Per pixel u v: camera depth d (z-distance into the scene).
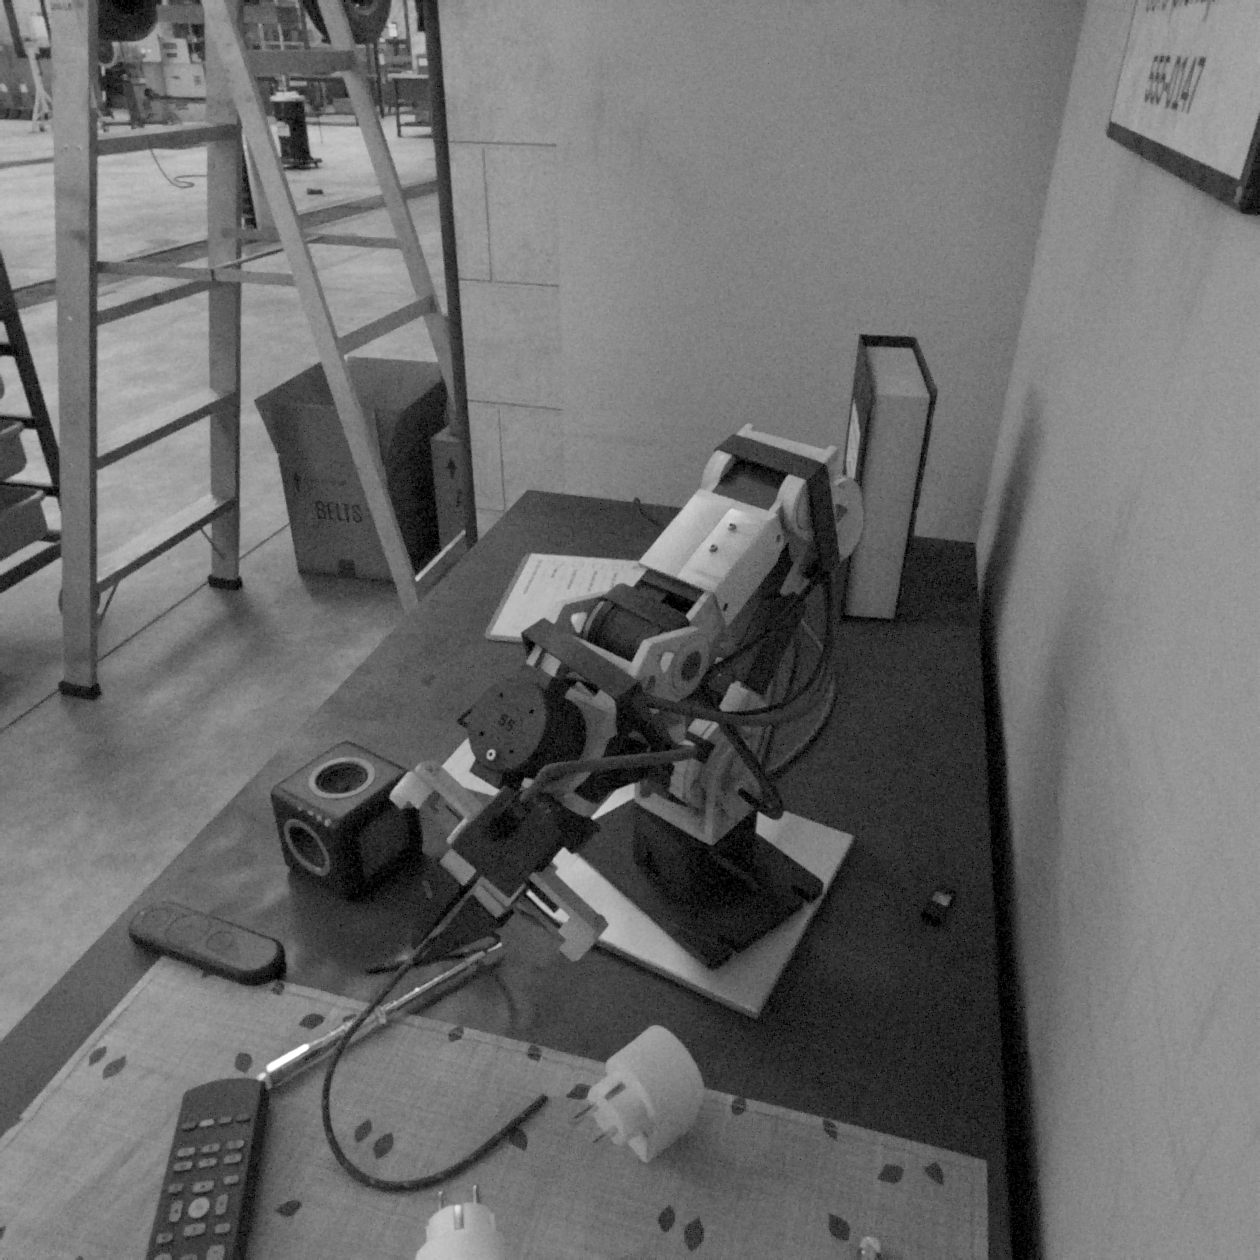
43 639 2.594
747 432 0.729
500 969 0.750
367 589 2.846
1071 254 1.056
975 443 1.533
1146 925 0.491
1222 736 0.428
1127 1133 0.474
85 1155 0.621
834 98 1.360
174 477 3.560
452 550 2.188
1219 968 0.395
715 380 1.595
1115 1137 0.491
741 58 1.367
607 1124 0.597
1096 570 0.717
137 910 0.798
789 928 0.774
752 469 0.708
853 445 1.201
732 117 1.405
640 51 1.396
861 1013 0.719
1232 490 0.461
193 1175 0.586
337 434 2.672
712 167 1.444
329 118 20.118
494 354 1.676
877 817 0.902
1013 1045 0.760
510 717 0.577
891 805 0.916
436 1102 0.655
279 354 4.967
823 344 1.522
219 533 2.737
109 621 2.677
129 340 5.173
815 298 1.493
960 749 0.990
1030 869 0.794
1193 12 0.615
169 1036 0.696
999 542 1.310
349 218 8.798
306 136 12.064
